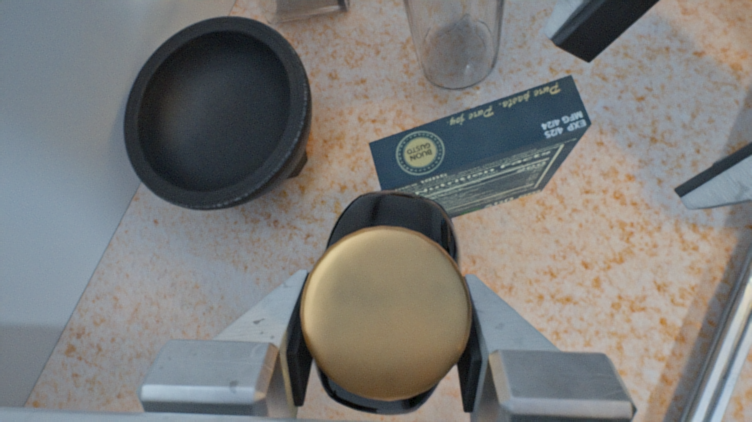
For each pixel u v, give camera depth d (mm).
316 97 519
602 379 65
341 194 490
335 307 78
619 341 406
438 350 76
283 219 500
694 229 409
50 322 514
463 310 77
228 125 491
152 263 526
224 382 65
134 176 538
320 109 515
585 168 439
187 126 489
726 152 415
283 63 420
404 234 80
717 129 420
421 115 487
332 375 77
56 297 507
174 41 453
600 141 441
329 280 79
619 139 437
